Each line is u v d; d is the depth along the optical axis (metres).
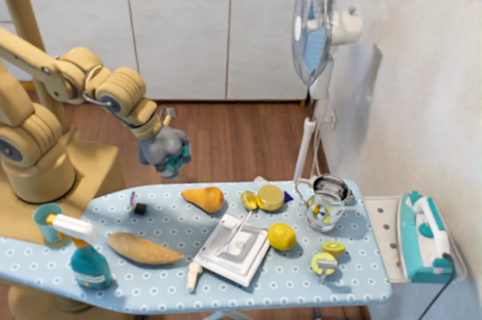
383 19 1.767
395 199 1.342
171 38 2.456
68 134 1.374
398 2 1.639
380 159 1.807
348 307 2.035
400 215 1.258
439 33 1.373
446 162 1.342
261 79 2.705
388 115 1.728
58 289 1.074
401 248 1.194
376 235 1.254
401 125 1.622
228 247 1.126
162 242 1.167
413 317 1.569
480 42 1.182
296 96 2.824
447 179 1.339
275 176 2.509
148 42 2.463
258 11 2.383
